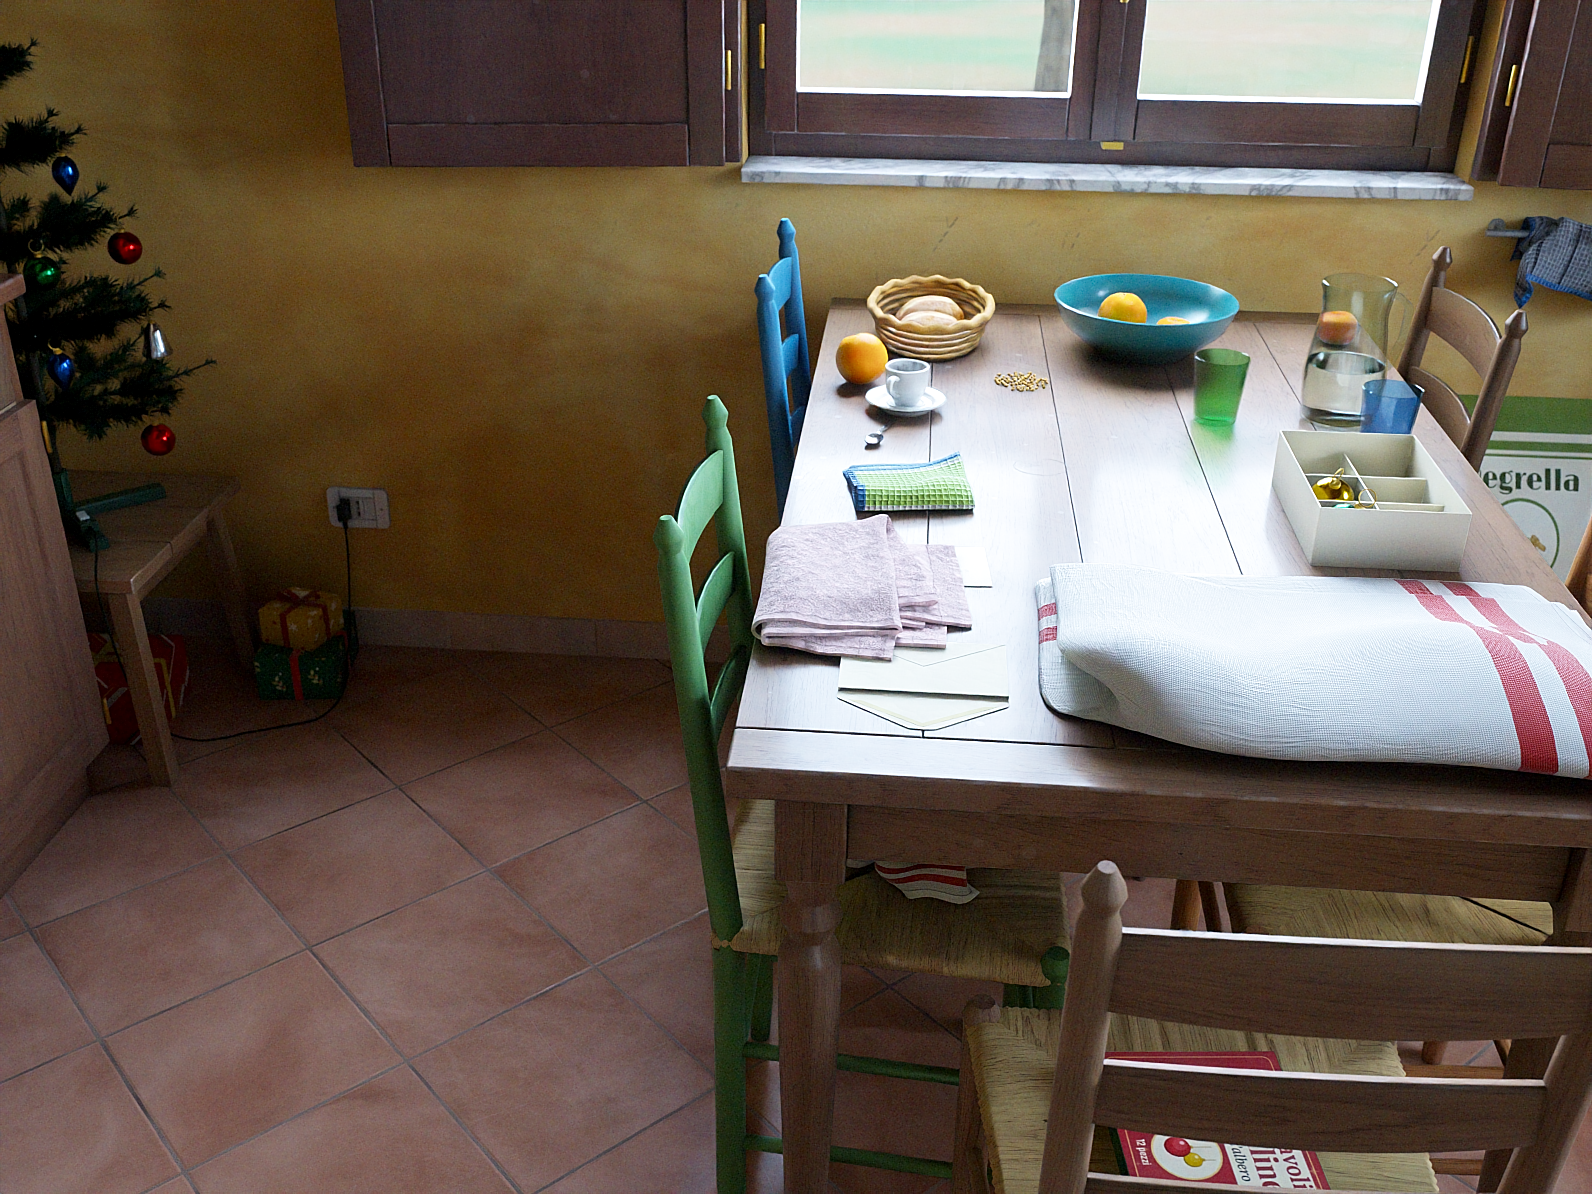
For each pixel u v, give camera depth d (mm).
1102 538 1861
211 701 2999
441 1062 2152
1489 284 2685
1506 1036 1044
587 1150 2014
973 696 1530
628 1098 2095
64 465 3094
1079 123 2658
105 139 2793
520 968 2325
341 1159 1999
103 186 2685
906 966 1667
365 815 2669
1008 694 1526
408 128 2577
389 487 3050
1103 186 2627
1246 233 2684
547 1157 2004
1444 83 2578
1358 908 1742
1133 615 1569
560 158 2610
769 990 2150
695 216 2758
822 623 1617
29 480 2399
